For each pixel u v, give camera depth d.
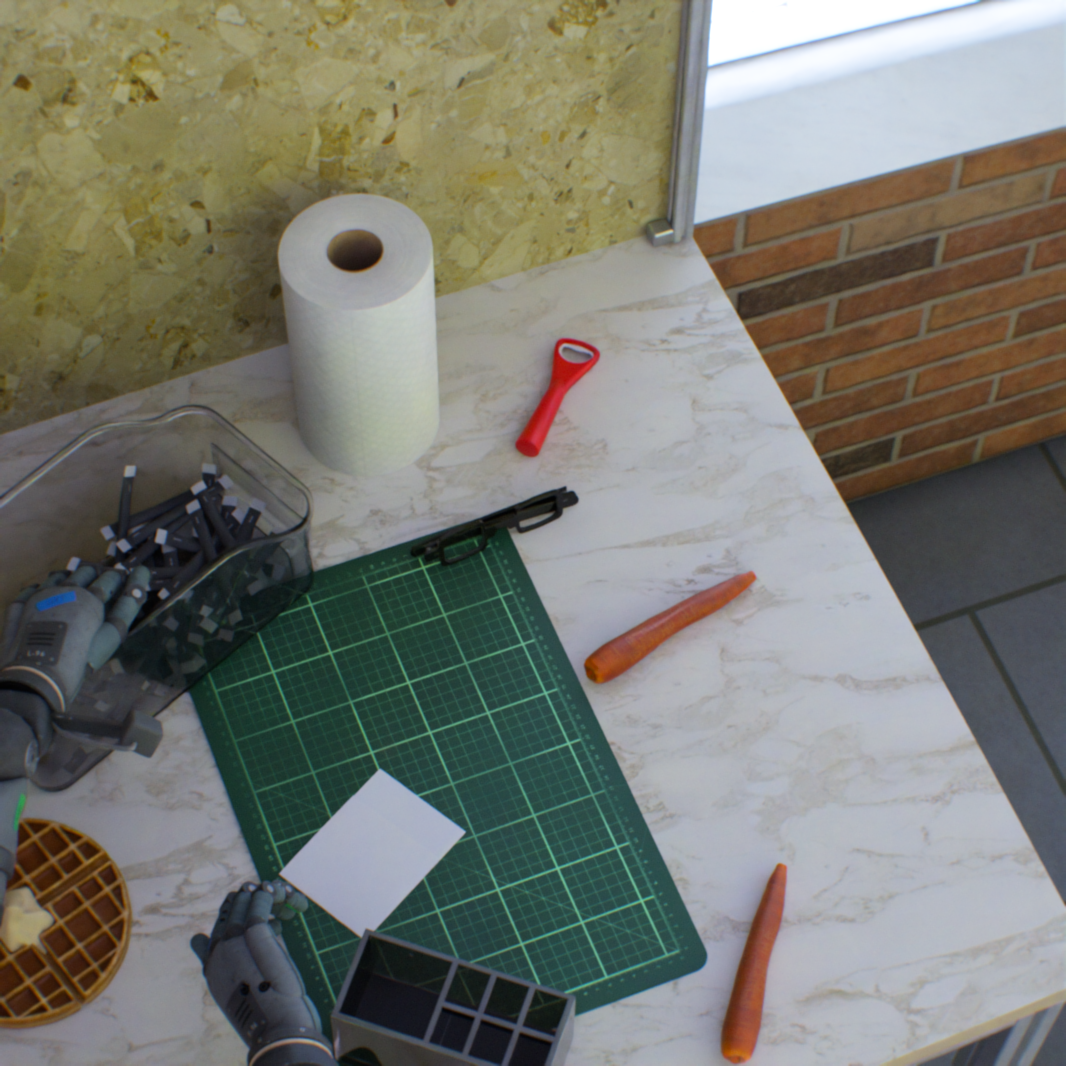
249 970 1.640
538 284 2.172
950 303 2.657
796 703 1.945
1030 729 2.793
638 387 2.111
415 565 2.008
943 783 1.907
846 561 2.018
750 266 2.461
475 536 2.023
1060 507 2.960
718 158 2.414
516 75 1.955
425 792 1.896
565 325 2.147
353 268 1.946
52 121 1.792
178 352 2.085
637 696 1.947
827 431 2.791
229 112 1.861
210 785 1.900
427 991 1.780
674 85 2.042
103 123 1.816
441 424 2.088
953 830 1.885
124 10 1.726
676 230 2.184
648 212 2.178
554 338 2.139
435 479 2.057
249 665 1.955
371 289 1.873
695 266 2.185
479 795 1.895
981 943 1.833
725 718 1.937
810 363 2.656
